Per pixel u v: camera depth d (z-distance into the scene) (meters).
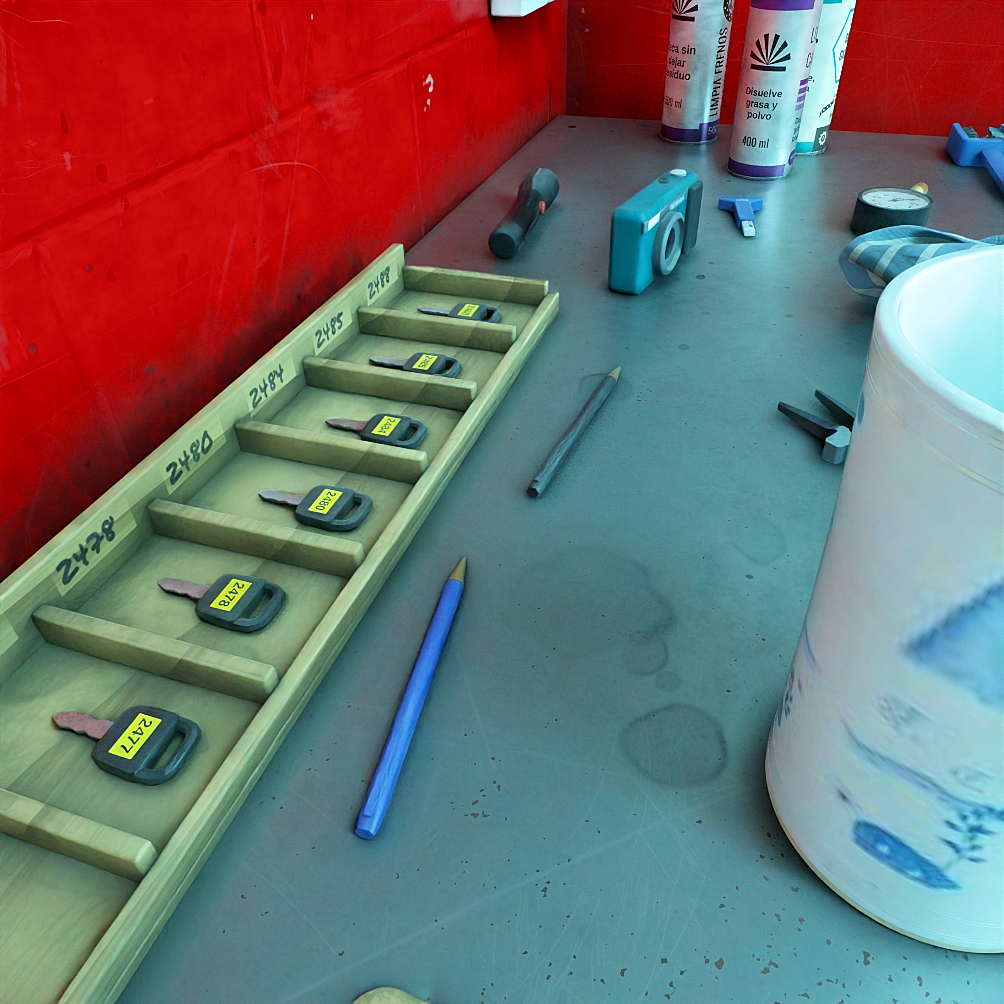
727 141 0.933
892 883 0.242
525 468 0.450
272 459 0.453
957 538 0.173
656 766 0.303
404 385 0.489
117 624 0.334
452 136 0.755
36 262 0.358
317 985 0.247
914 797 0.219
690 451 0.459
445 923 0.260
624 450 0.461
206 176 0.451
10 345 0.353
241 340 0.508
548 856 0.277
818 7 0.734
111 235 0.395
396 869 0.275
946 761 0.205
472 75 0.773
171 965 0.253
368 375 0.493
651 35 1.004
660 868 0.272
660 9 0.985
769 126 0.788
